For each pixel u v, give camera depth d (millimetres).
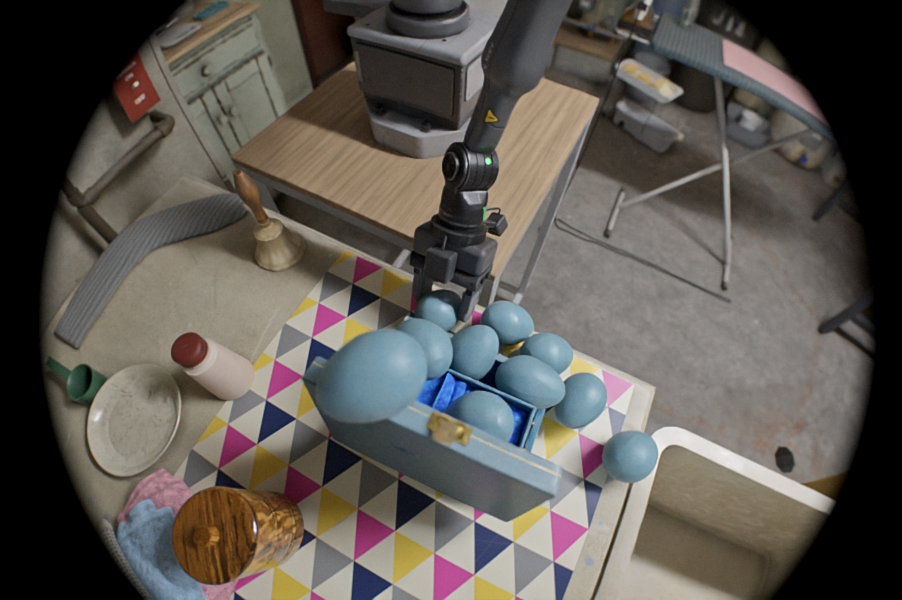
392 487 420
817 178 2163
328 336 503
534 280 1640
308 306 523
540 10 260
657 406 1396
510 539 400
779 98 951
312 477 420
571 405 419
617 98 2358
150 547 316
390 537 396
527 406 377
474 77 533
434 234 419
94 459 406
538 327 1533
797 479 1267
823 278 1745
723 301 1636
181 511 283
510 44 283
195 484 407
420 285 480
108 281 520
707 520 688
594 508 417
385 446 316
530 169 625
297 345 495
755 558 692
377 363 217
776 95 957
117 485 396
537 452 445
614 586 411
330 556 383
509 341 471
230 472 416
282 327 506
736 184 2031
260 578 367
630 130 2159
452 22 484
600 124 2200
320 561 380
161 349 483
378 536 395
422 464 310
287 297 529
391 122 600
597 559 392
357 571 378
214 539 270
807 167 2160
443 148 616
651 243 1772
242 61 1196
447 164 377
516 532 403
